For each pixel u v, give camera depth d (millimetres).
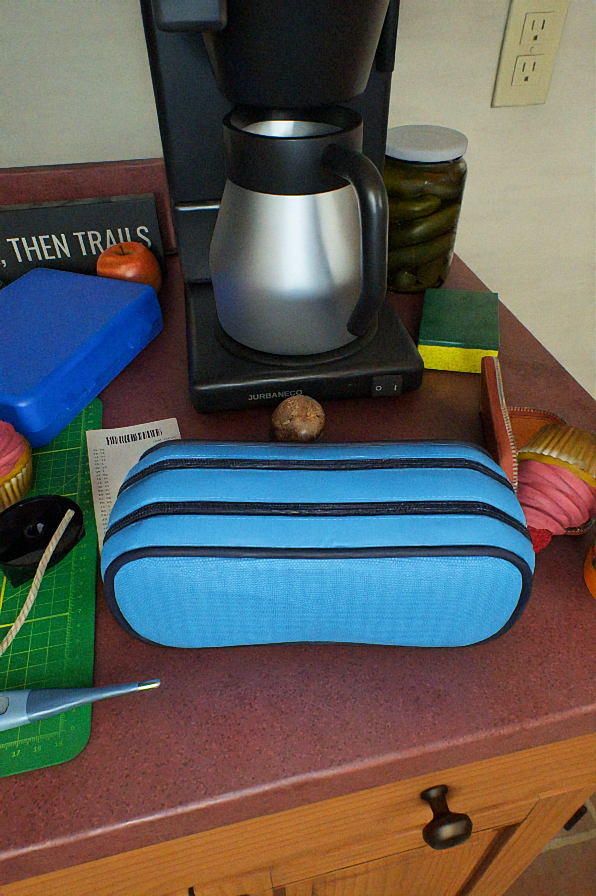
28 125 636
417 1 641
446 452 328
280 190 413
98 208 621
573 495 367
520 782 451
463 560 285
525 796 481
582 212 853
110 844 289
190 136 498
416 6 644
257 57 359
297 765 298
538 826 560
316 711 317
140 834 289
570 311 967
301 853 446
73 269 655
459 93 711
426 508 296
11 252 628
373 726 312
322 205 423
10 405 434
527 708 319
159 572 286
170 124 490
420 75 688
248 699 322
